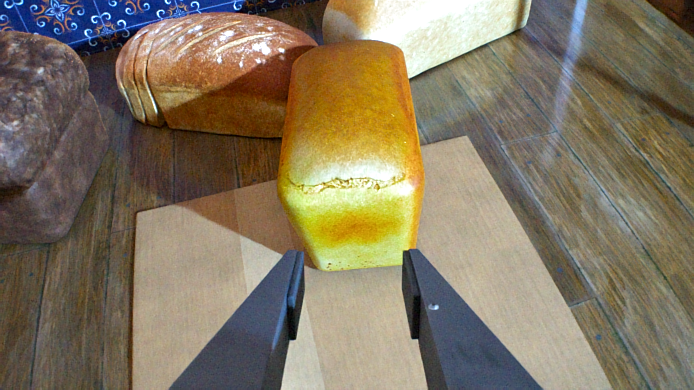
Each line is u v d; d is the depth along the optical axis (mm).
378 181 368
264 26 556
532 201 499
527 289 429
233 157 583
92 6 733
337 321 428
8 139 425
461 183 518
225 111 577
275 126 577
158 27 584
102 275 487
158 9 765
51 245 520
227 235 502
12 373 420
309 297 446
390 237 409
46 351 433
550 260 451
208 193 549
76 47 772
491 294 430
